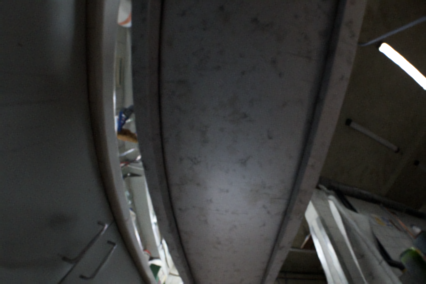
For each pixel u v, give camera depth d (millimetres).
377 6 1044
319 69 231
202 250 489
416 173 2529
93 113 230
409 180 2620
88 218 277
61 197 197
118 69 669
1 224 97
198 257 513
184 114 268
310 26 189
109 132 266
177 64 216
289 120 284
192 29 185
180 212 398
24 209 128
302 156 326
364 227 1166
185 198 374
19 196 119
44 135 143
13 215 112
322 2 164
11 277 104
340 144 2223
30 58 89
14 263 111
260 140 305
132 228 445
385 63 1529
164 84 233
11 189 108
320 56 218
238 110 271
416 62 1453
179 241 451
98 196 305
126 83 768
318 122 253
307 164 296
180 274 518
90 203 279
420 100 1759
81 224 255
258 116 279
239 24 187
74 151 210
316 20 183
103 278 334
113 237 384
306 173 306
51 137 156
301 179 319
